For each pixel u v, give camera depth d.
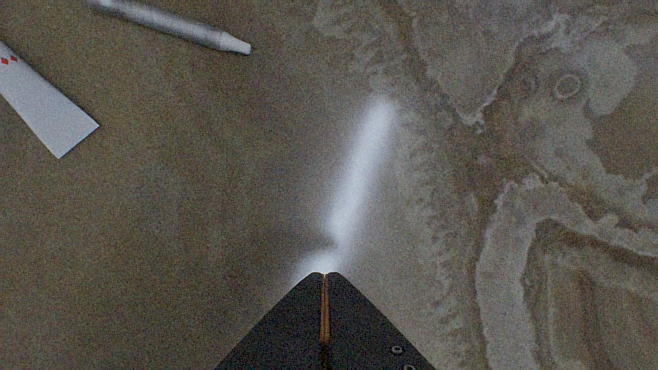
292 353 0.088
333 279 0.128
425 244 0.274
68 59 0.248
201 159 0.257
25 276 0.242
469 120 0.281
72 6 0.249
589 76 0.294
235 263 0.258
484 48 0.284
